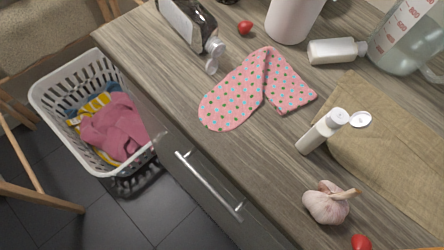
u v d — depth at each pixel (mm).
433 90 445
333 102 414
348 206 313
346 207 310
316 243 323
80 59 1152
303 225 331
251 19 478
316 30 481
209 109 387
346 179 362
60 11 958
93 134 1107
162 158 994
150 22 453
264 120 390
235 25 468
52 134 1267
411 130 403
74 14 1007
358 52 429
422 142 396
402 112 411
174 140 589
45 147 1237
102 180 1195
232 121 382
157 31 446
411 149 389
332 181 359
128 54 420
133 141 1179
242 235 759
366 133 395
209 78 414
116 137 1139
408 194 359
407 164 379
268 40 460
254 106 393
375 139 392
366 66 454
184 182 971
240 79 411
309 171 362
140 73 406
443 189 367
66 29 1029
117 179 1203
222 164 356
